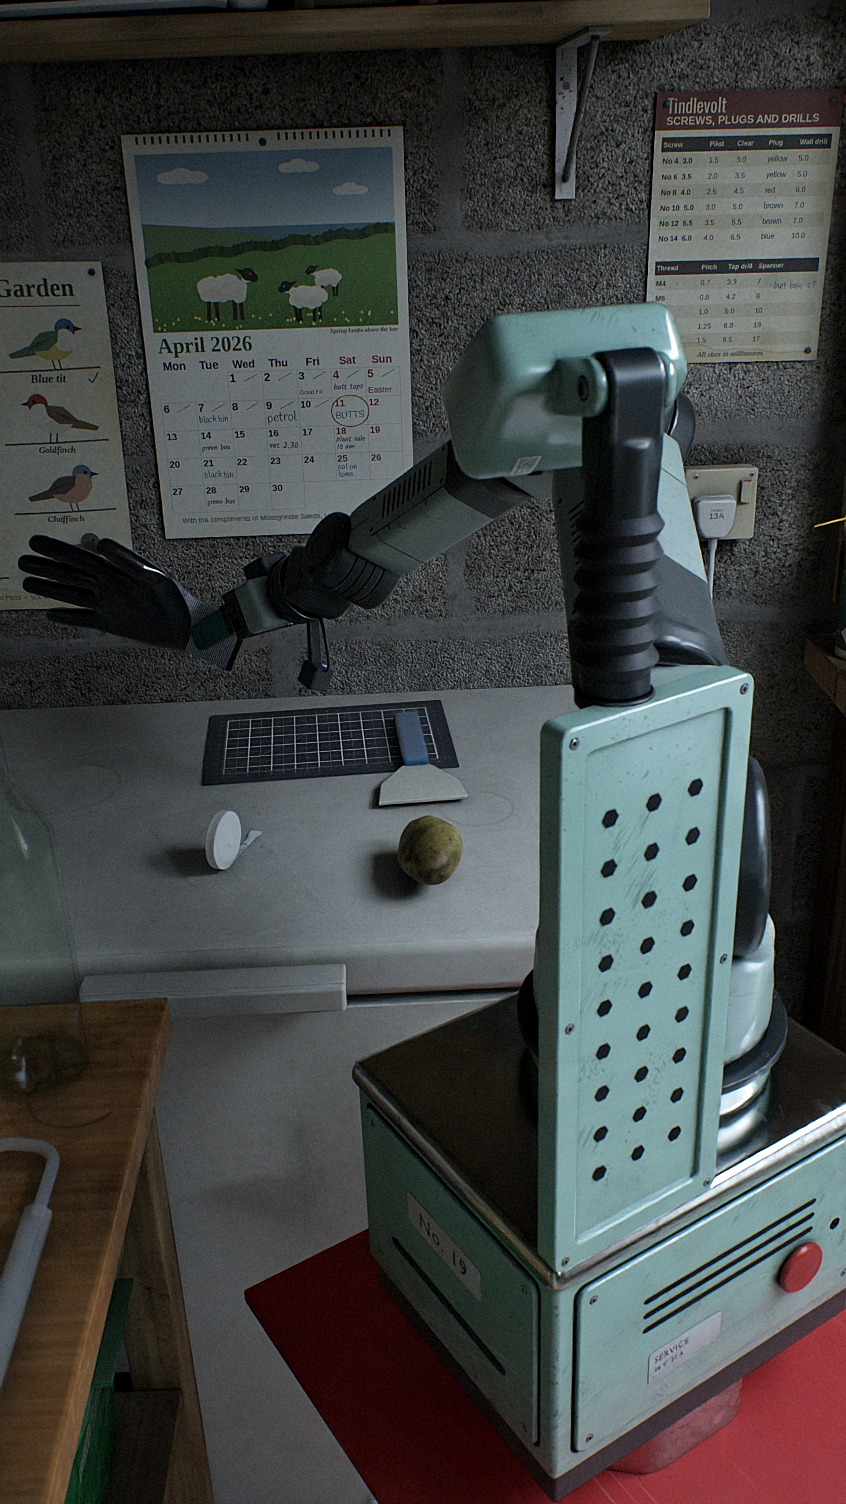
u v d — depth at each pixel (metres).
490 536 1.587
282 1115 1.166
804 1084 0.780
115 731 1.505
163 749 1.455
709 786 0.595
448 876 1.120
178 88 1.374
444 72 1.374
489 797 1.321
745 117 1.399
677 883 0.606
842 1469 0.812
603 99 1.391
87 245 1.435
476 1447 0.835
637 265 1.461
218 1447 1.346
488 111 1.392
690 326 1.488
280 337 1.479
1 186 1.408
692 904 0.617
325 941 1.096
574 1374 0.701
